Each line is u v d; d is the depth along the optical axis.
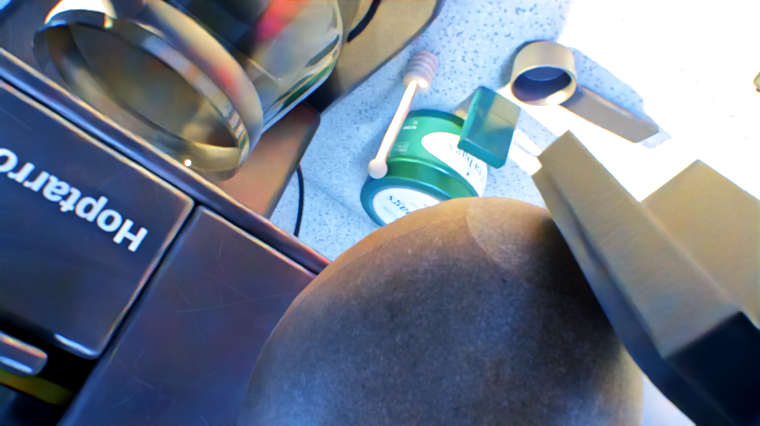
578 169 0.054
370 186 0.423
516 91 0.357
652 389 0.513
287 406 0.065
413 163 0.404
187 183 0.169
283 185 0.381
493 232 0.061
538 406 0.054
